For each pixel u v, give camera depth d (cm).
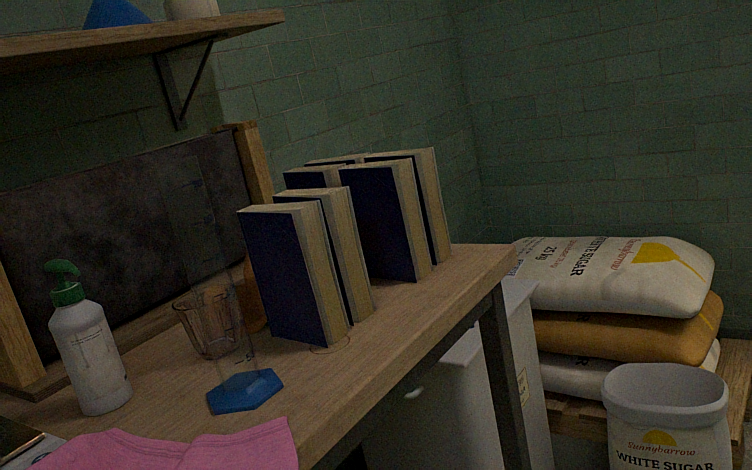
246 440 60.0
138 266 96.2
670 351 151.1
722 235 181.6
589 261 168.9
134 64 111.3
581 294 161.2
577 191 201.8
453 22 205.1
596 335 162.0
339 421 62.8
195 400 70.6
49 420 73.7
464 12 202.0
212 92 125.3
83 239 89.1
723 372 171.5
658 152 183.5
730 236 180.5
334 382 67.7
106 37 83.2
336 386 66.8
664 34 171.7
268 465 55.4
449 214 203.0
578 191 201.6
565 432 174.0
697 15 165.8
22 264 82.4
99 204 90.9
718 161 175.3
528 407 147.4
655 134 182.2
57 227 86.0
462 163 210.1
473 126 214.6
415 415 133.5
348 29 160.5
